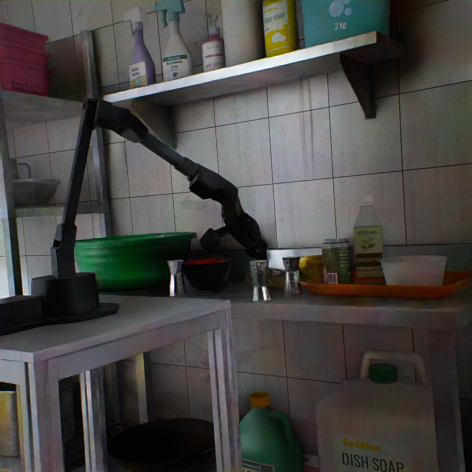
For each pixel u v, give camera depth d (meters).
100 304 1.331
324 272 1.406
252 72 1.654
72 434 2.213
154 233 2.031
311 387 1.860
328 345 1.815
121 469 1.893
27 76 2.107
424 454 1.311
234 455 1.324
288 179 1.841
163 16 1.919
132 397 2.286
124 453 1.900
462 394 1.616
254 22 1.720
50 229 2.460
